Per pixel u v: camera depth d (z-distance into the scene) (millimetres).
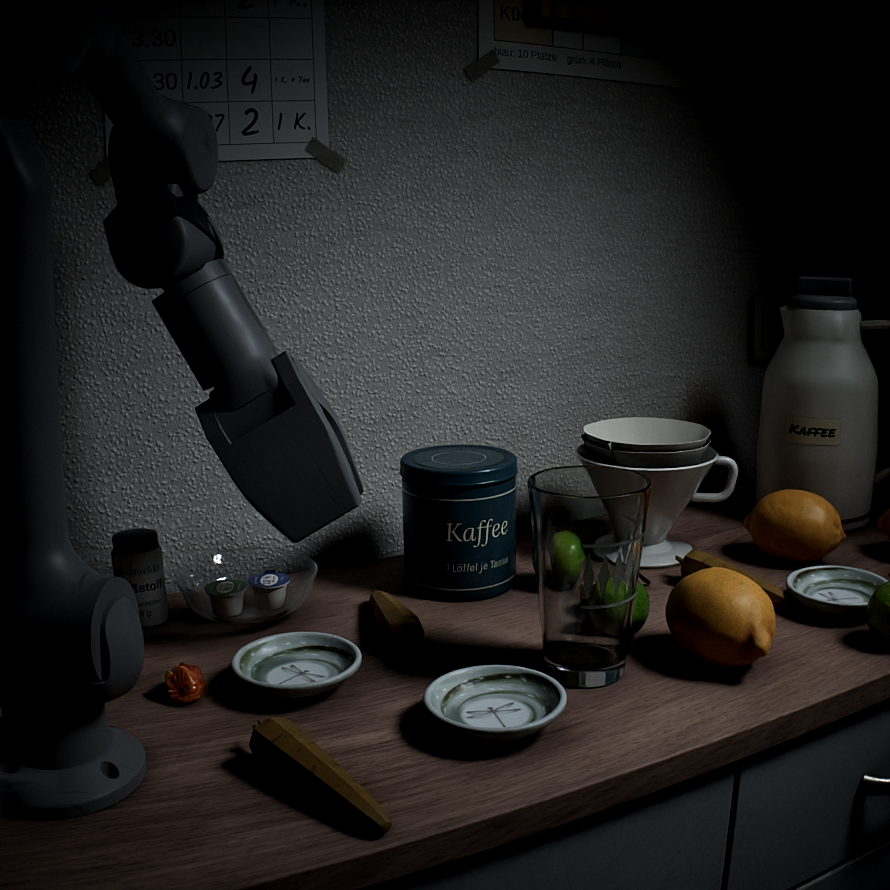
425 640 799
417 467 869
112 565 816
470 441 1046
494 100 987
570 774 595
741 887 688
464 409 1036
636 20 1029
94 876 486
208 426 724
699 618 712
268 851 517
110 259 843
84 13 518
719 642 703
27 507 533
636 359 1127
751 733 644
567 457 1107
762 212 1179
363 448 991
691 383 1172
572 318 1077
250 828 538
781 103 1165
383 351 982
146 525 902
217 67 853
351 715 675
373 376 982
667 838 637
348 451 776
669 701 685
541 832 574
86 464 866
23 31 480
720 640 702
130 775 572
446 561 871
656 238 1111
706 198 1135
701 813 647
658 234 1111
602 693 701
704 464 926
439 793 577
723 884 680
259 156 887
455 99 967
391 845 525
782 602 831
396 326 983
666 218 1112
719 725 647
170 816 547
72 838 519
